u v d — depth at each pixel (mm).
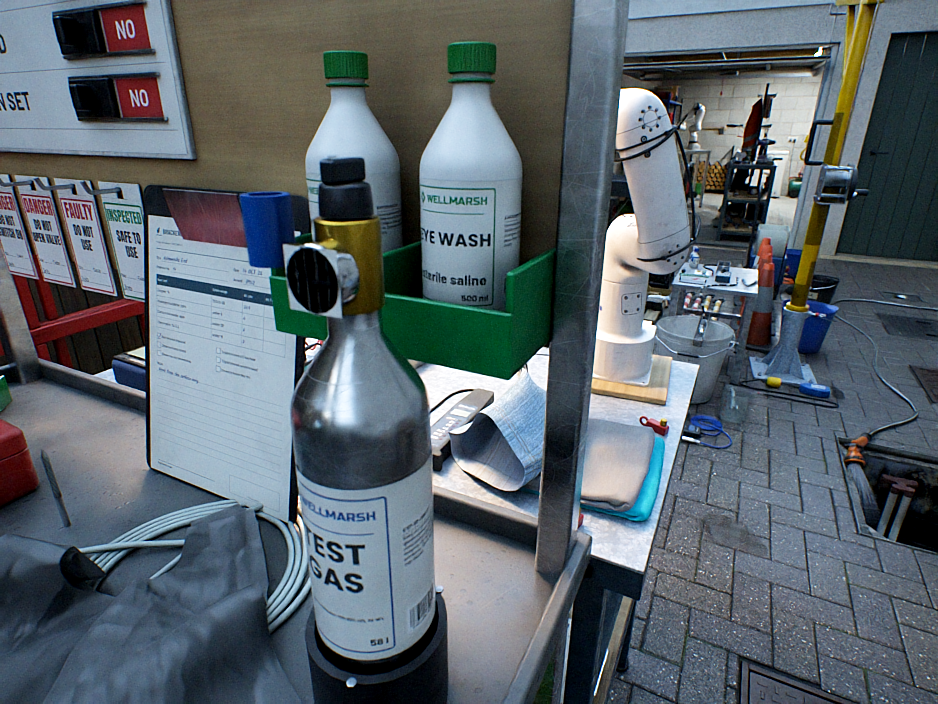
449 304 349
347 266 245
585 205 362
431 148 341
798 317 2785
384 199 387
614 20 320
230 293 536
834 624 1456
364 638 313
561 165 362
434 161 336
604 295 952
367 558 291
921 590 1565
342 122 372
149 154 549
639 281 920
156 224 571
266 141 484
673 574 1619
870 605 1514
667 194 766
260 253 280
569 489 443
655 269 831
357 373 268
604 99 336
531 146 379
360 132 373
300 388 280
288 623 436
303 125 460
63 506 533
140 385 922
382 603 305
